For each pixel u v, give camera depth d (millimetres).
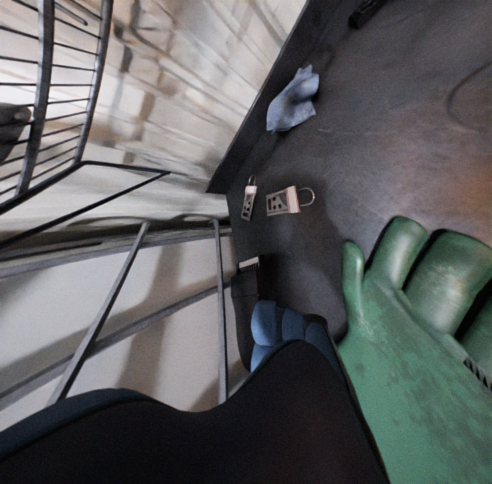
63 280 297
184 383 276
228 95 390
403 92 174
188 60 316
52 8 165
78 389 239
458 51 154
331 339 58
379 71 207
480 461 94
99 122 309
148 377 264
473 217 115
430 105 152
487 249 101
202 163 448
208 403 276
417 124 154
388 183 155
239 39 338
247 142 424
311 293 180
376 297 129
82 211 238
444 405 101
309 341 57
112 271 329
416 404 107
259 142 428
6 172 301
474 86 137
